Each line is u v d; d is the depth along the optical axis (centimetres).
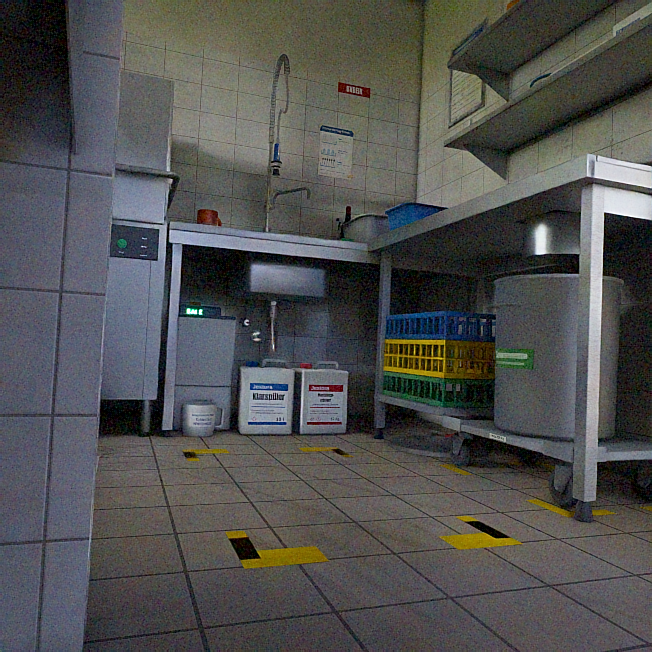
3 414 66.2
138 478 159.9
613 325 165.4
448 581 98.2
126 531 115.8
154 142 230.1
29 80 67.9
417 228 214.2
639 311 194.9
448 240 222.2
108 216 70.6
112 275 223.2
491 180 279.6
